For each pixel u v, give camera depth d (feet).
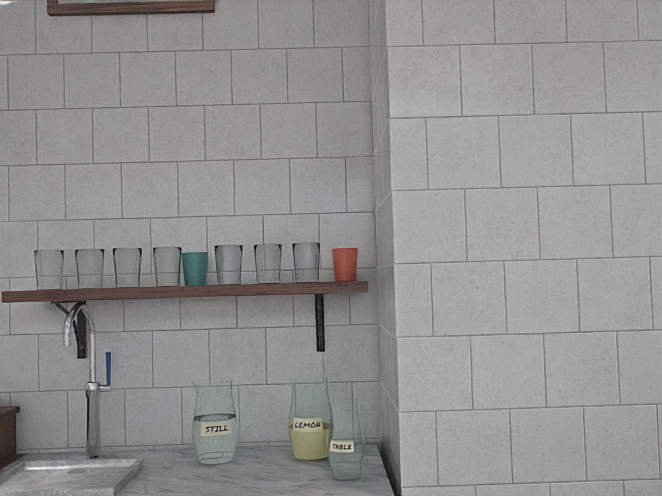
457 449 4.748
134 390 6.199
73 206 6.268
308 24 6.370
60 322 6.219
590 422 4.767
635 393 4.780
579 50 4.885
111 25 6.347
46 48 6.331
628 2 4.905
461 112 4.855
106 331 6.220
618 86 4.877
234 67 6.343
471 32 4.882
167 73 6.333
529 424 4.761
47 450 6.166
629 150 4.857
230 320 6.238
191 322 6.233
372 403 6.219
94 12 6.276
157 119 6.313
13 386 6.188
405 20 4.880
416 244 4.809
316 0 6.381
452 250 4.810
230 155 6.306
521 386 4.772
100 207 6.270
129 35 6.345
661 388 4.783
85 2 6.314
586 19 4.896
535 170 4.842
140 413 6.190
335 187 6.304
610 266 4.818
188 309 6.238
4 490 4.760
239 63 6.346
